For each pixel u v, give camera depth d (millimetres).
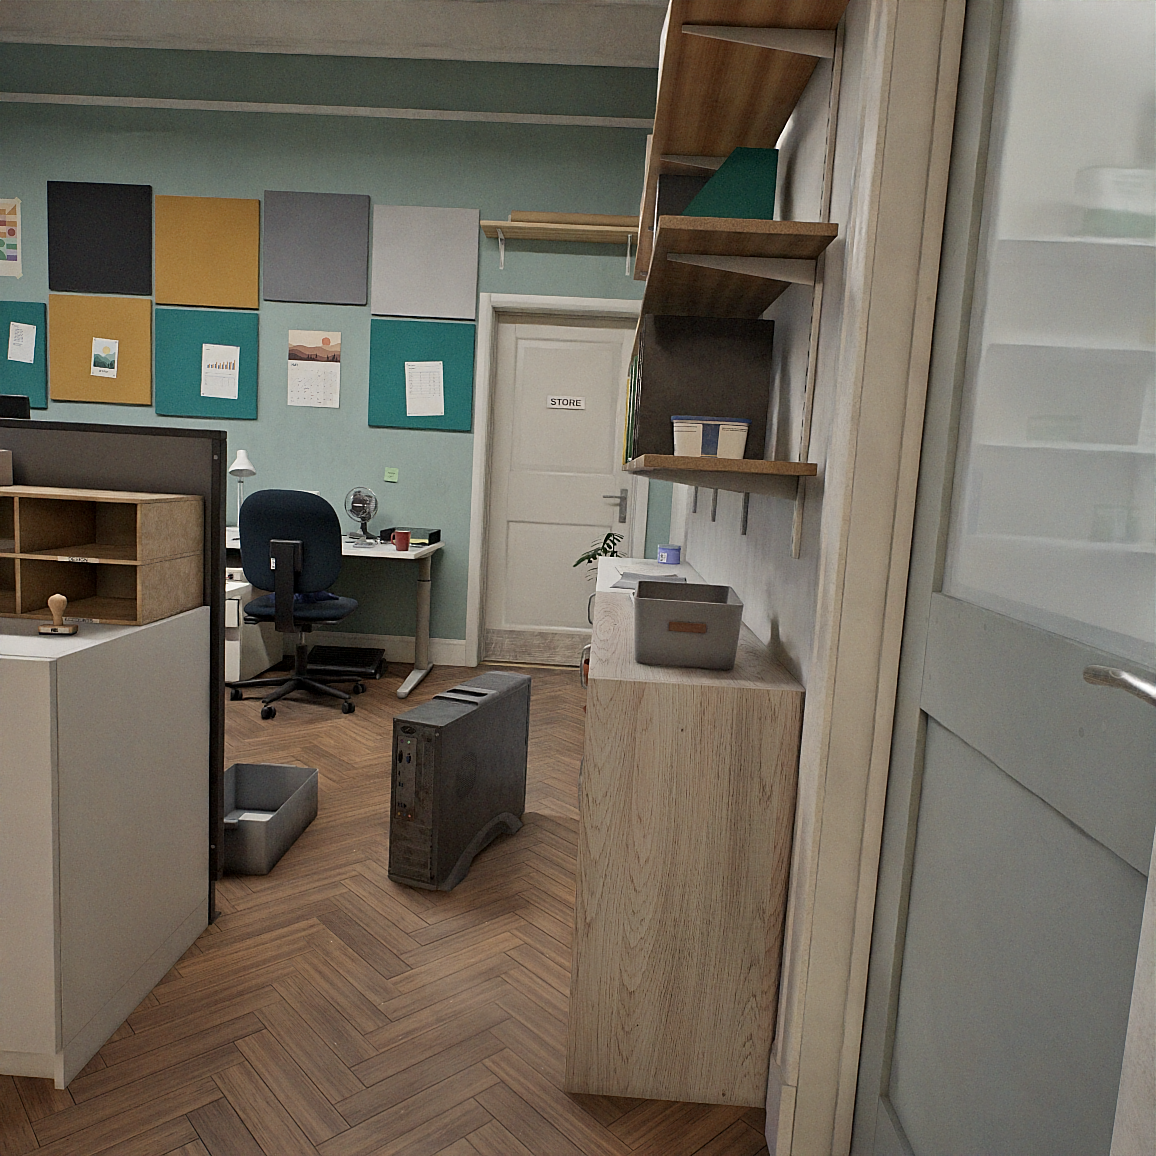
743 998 1616
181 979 1939
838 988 1440
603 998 1627
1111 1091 790
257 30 4745
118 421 5050
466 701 2561
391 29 4708
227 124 4833
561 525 5183
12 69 4846
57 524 1902
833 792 1402
